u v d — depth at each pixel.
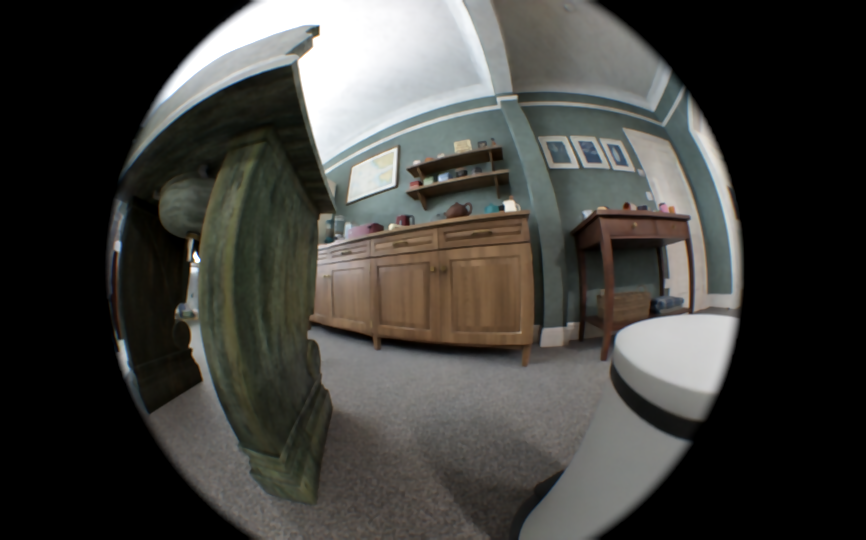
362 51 0.893
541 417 0.430
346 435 0.407
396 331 1.210
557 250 1.141
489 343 0.952
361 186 2.172
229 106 0.090
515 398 0.596
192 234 0.244
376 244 1.338
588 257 1.110
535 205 1.223
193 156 0.118
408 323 1.177
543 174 1.188
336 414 0.512
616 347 0.107
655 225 0.491
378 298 1.297
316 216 0.572
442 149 1.724
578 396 0.462
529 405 0.523
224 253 0.163
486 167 1.518
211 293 0.150
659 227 0.471
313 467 0.209
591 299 1.078
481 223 1.017
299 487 0.116
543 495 0.108
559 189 1.226
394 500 0.182
